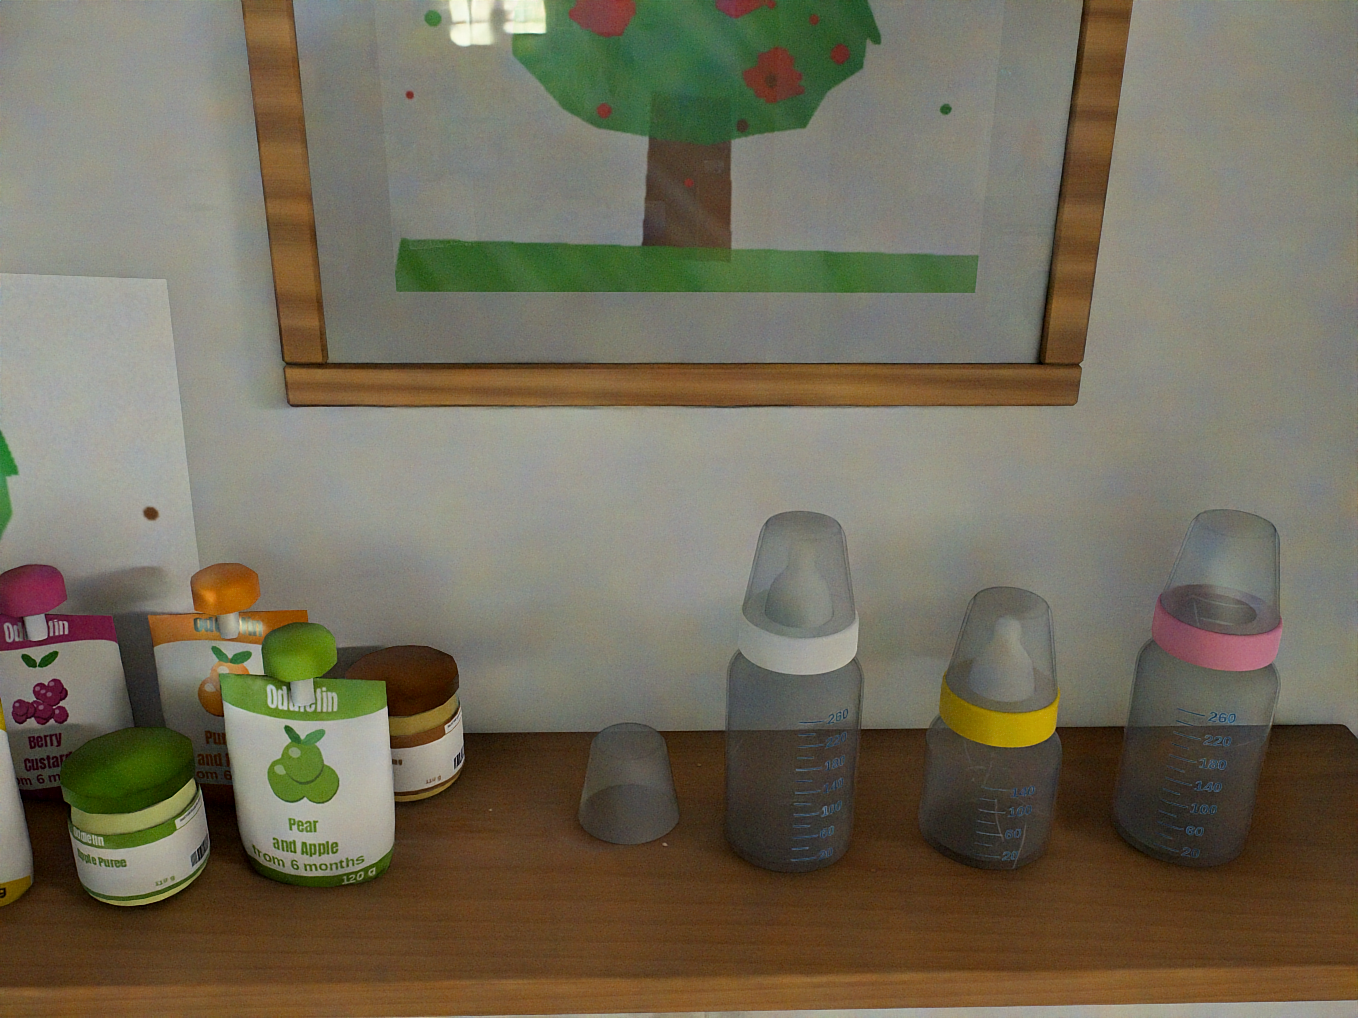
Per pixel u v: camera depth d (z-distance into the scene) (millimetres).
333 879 613
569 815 669
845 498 693
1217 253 649
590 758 717
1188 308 659
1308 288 657
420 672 671
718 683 735
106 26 590
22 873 601
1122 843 652
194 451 671
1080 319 642
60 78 598
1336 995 578
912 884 621
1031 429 682
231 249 631
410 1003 561
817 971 567
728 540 701
